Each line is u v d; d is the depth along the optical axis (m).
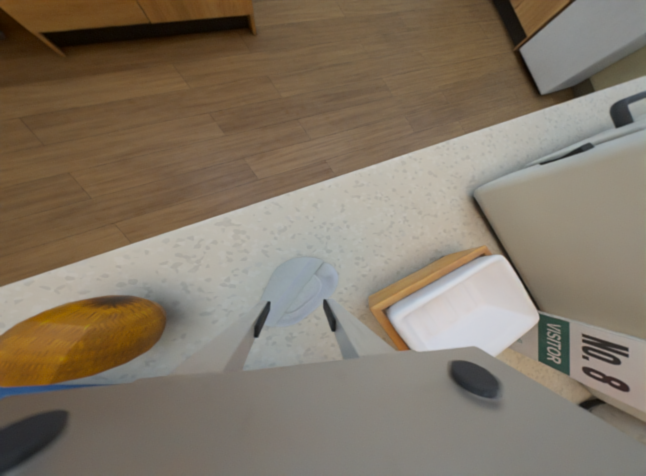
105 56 0.840
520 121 0.207
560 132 0.223
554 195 0.129
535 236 0.155
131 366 0.118
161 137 0.884
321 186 0.150
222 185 0.943
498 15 1.441
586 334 0.130
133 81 0.863
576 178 0.116
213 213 0.930
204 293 0.128
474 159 0.190
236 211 0.135
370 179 0.161
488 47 1.407
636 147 0.093
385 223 0.163
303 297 0.142
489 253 0.145
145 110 0.871
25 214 0.763
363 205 0.159
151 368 0.120
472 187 0.188
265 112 1.002
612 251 0.123
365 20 1.161
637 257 0.115
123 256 0.118
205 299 0.128
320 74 1.082
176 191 0.894
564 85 1.459
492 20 1.424
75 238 0.799
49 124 0.788
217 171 0.939
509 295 0.142
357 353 0.052
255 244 0.137
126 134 0.852
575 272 0.148
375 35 1.176
